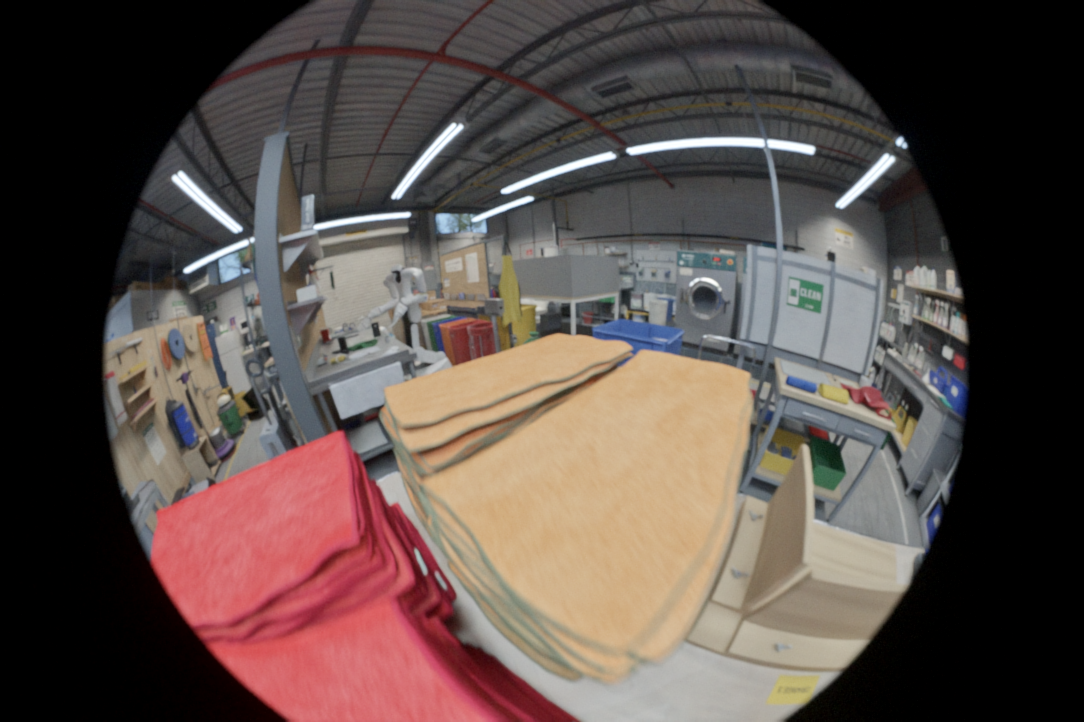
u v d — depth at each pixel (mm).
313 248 1166
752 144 1217
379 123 1631
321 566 82
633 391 281
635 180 4026
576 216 5458
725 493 124
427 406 279
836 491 647
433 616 149
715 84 877
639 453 178
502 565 105
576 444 199
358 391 1264
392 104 1357
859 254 1317
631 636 56
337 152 1842
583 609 75
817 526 186
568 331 4278
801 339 1091
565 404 274
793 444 1122
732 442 164
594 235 5325
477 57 961
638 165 3727
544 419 248
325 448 213
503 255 2912
